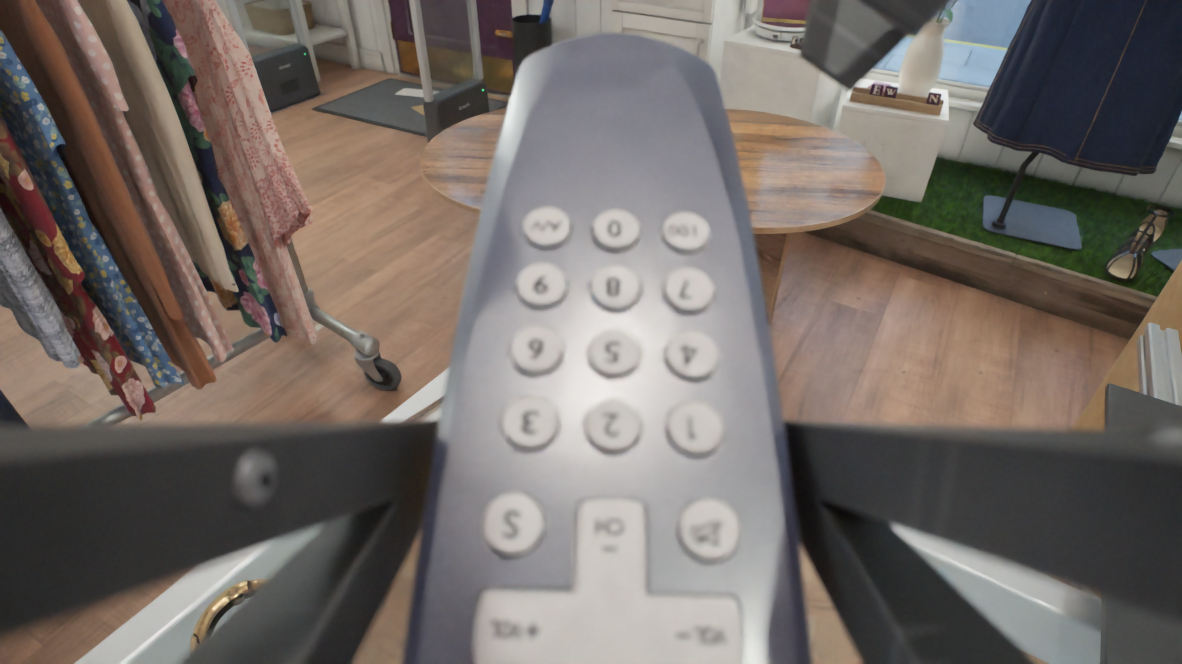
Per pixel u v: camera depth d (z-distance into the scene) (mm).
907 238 2207
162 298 1246
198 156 1231
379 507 83
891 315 2031
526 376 91
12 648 1188
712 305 98
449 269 2217
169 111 1117
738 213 107
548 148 113
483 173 1744
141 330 1263
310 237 2380
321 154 2966
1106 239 2122
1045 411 1703
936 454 59
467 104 2909
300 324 1533
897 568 73
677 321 96
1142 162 1837
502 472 84
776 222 1545
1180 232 2178
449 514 82
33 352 1859
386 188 2696
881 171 1777
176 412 1676
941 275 2199
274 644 64
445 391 92
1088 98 1788
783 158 1837
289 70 3391
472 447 86
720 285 99
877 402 1726
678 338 93
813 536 85
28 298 1053
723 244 103
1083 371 1829
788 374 1811
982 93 2482
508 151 113
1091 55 1746
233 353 1623
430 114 2784
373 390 1748
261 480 53
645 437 87
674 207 107
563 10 3142
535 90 121
